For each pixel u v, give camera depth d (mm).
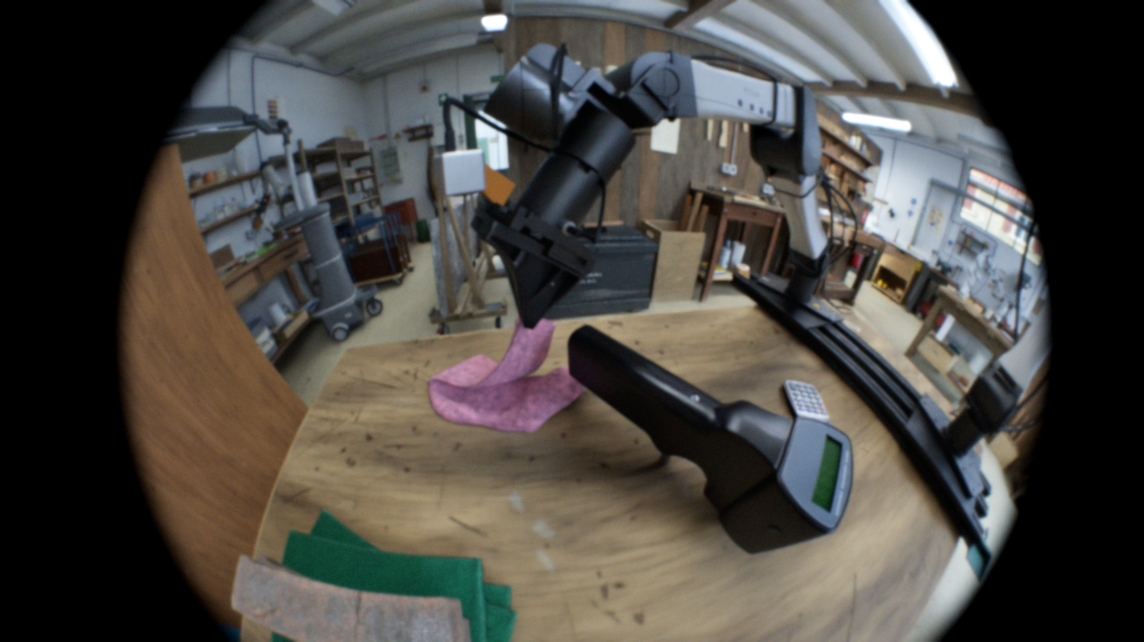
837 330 422
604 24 918
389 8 711
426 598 85
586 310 1698
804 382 328
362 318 1636
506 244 194
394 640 58
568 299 1640
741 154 1599
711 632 111
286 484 168
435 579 132
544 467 245
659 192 1755
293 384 1120
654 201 1795
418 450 247
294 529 132
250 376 230
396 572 128
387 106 2197
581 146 164
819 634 76
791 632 89
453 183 118
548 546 182
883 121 1373
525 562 169
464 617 111
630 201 1772
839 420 263
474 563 148
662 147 1534
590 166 175
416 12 961
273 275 984
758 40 1321
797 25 812
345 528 148
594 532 193
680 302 1931
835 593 101
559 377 309
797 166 225
